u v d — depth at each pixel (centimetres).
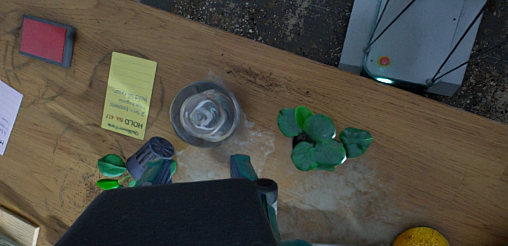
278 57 36.7
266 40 126.5
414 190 34.6
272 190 11.6
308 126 26.2
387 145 34.8
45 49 43.3
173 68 40.2
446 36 91.5
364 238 36.5
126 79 41.8
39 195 47.9
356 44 103.7
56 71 44.7
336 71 35.3
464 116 32.7
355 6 102.6
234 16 128.7
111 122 43.1
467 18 95.2
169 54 40.1
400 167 34.7
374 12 101.4
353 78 34.9
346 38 104.3
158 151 35.4
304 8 121.6
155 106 41.4
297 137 33.0
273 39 125.8
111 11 41.5
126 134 42.7
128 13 40.9
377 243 36.2
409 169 34.5
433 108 33.3
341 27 119.0
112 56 42.0
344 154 27.4
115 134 43.4
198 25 38.7
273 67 37.0
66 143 45.6
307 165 31.2
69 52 43.0
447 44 91.7
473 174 33.0
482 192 33.0
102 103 43.4
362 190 36.0
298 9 122.2
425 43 93.1
